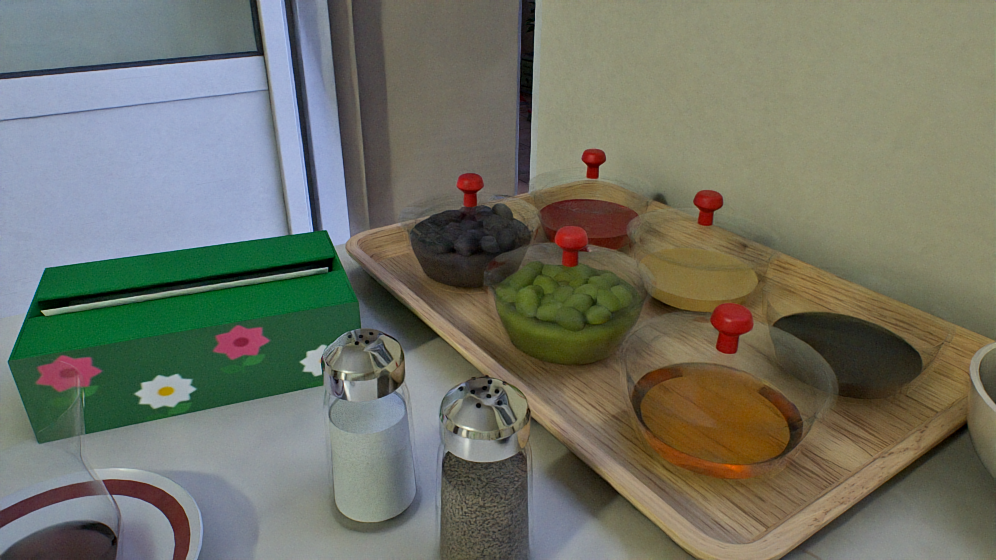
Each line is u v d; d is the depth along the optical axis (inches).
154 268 16.39
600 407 14.81
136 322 14.22
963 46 15.93
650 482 12.85
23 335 13.75
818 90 19.24
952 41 16.10
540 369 16.04
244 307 14.80
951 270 17.33
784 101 20.23
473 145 79.18
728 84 21.78
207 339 14.20
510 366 16.13
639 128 25.67
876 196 18.53
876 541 11.88
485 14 73.45
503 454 9.63
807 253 20.78
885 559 11.54
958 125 16.41
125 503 11.97
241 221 61.79
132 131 54.21
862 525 12.19
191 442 13.95
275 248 17.43
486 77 76.53
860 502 12.67
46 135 51.19
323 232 18.33
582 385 15.50
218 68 55.60
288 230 64.57
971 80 15.95
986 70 15.65
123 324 14.15
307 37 60.46
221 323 14.22
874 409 14.83
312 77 62.06
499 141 80.79
